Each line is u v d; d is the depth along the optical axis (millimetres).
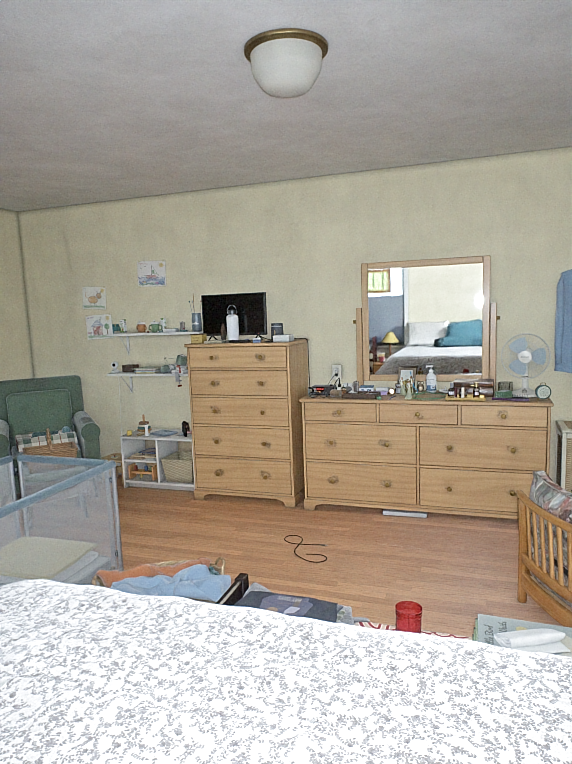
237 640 1122
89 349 5183
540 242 3850
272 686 981
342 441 3972
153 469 4741
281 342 4036
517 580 2961
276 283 4506
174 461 4633
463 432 3693
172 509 4234
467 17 1979
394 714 908
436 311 4066
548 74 2506
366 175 4162
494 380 3988
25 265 5285
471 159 3917
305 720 897
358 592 2898
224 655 1076
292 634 1133
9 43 2041
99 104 2660
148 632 1169
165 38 2048
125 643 1128
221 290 4671
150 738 869
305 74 2102
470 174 3932
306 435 4055
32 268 5264
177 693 972
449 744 834
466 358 4044
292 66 2066
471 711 904
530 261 3886
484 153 3795
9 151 3347
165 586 2476
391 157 3808
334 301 4373
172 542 3622
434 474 3794
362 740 855
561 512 2358
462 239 4009
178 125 2999
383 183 4131
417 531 3650
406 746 834
